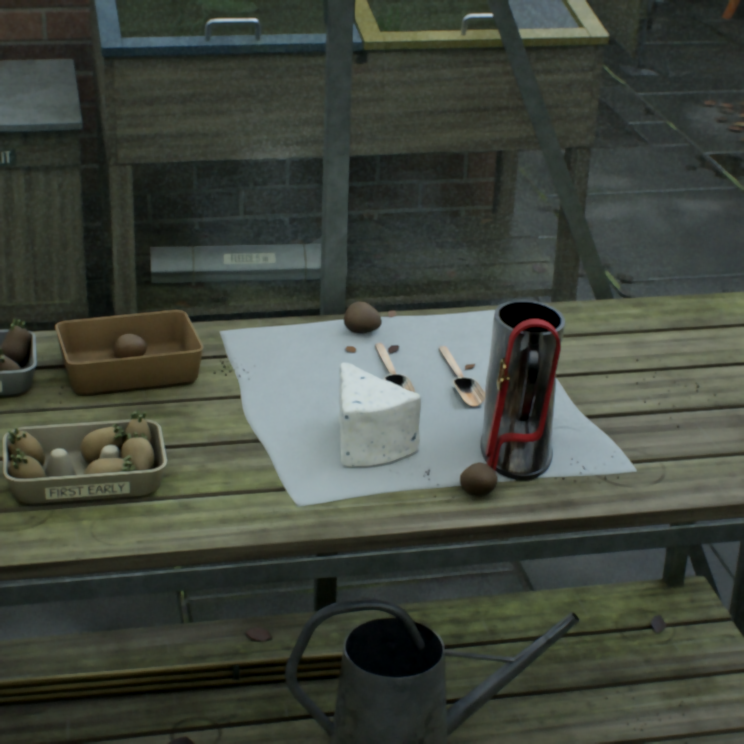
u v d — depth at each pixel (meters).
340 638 2.125
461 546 1.564
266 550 1.526
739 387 1.843
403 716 1.834
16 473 1.549
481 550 1.571
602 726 1.984
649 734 1.974
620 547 1.605
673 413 1.782
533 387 1.593
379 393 1.652
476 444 1.703
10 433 1.588
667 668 2.092
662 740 1.976
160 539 1.522
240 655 2.085
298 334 1.924
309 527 1.549
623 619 2.185
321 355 1.876
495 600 2.214
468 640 2.131
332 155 1.909
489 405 1.668
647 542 1.609
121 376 1.765
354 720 1.854
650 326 1.980
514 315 1.688
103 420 1.722
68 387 1.785
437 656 1.903
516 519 1.575
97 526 1.538
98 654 2.076
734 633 2.166
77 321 1.834
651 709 2.017
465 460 1.671
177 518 1.555
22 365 1.818
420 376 1.838
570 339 1.940
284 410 1.755
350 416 1.621
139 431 1.620
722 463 1.687
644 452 1.702
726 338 1.958
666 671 2.087
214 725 1.963
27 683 1.983
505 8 1.868
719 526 1.618
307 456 1.668
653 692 2.047
